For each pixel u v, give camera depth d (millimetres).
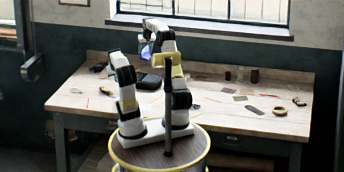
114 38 4605
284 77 4365
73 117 4038
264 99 4102
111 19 4543
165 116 3318
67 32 4681
